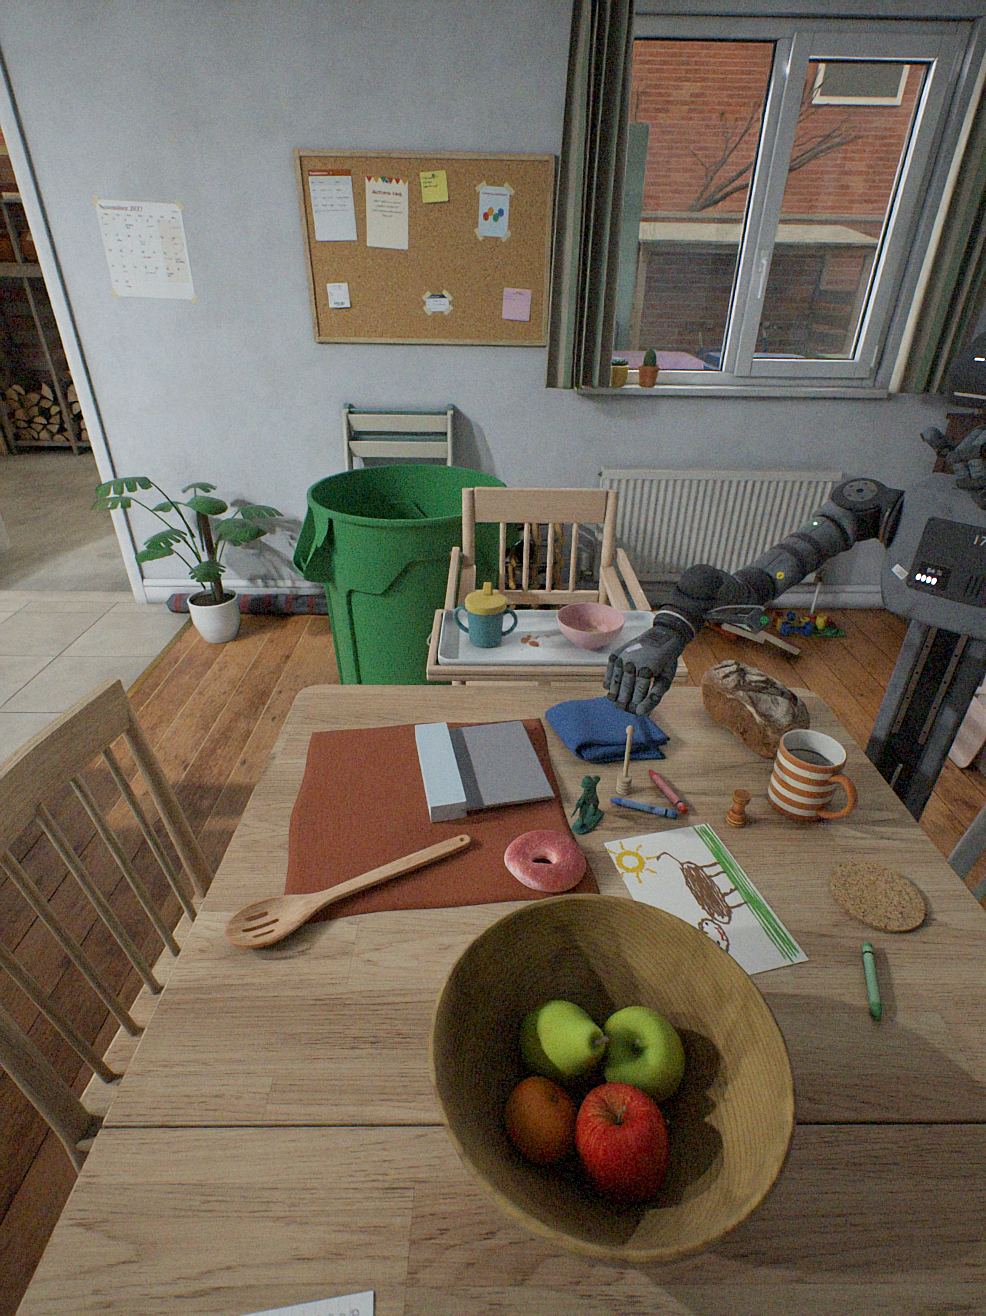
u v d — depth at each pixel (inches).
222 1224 20.16
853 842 34.07
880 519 46.23
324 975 27.26
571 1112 21.22
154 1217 20.29
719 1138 20.88
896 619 123.19
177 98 88.63
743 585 42.36
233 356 104.19
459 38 85.97
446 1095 19.96
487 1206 20.64
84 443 216.13
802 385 108.78
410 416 105.85
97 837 73.65
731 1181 19.28
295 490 114.74
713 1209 18.65
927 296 96.77
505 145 91.48
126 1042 36.43
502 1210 17.10
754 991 22.20
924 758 55.05
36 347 217.13
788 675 105.48
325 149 90.96
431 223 95.49
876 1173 21.56
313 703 44.18
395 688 45.89
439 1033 21.00
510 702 44.62
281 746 40.18
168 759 85.40
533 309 101.06
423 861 31.96
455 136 90.93
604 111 87.80
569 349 98.33
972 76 88.47
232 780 82.10
